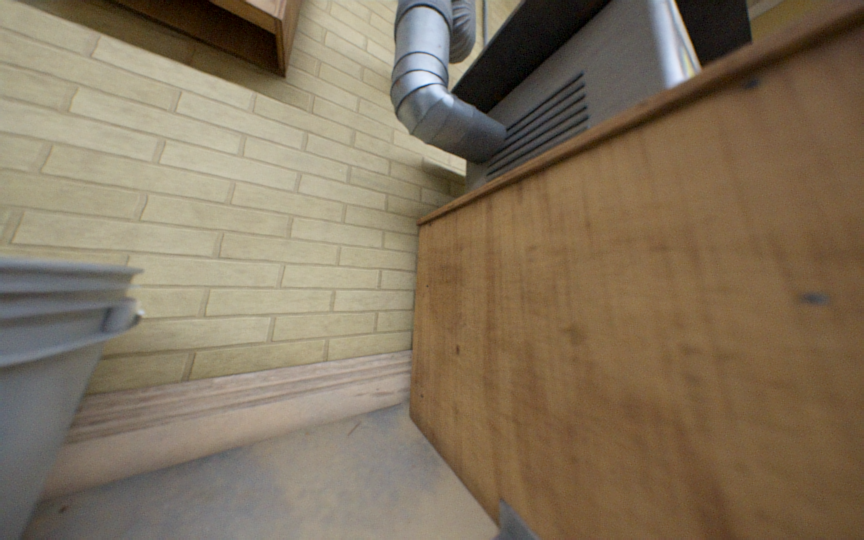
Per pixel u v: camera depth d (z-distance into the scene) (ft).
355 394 1.422
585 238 0.654
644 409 0.499
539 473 0.674
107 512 0.784
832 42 0.368
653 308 0.509
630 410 0.518
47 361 0.449
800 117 0.384
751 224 0.411
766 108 0.415
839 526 0.314
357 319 1.574
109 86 1.113
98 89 1.092
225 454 1.059
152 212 1.127
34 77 0.997
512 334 0.824
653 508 0.467
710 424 0.420
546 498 0.647
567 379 0.643
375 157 1.835
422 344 1.376
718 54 1.216
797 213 0.374
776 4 4.941
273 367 1.290
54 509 0.789
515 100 1.321
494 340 0.893
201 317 1.165
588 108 0.944
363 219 1.704
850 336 0.325
